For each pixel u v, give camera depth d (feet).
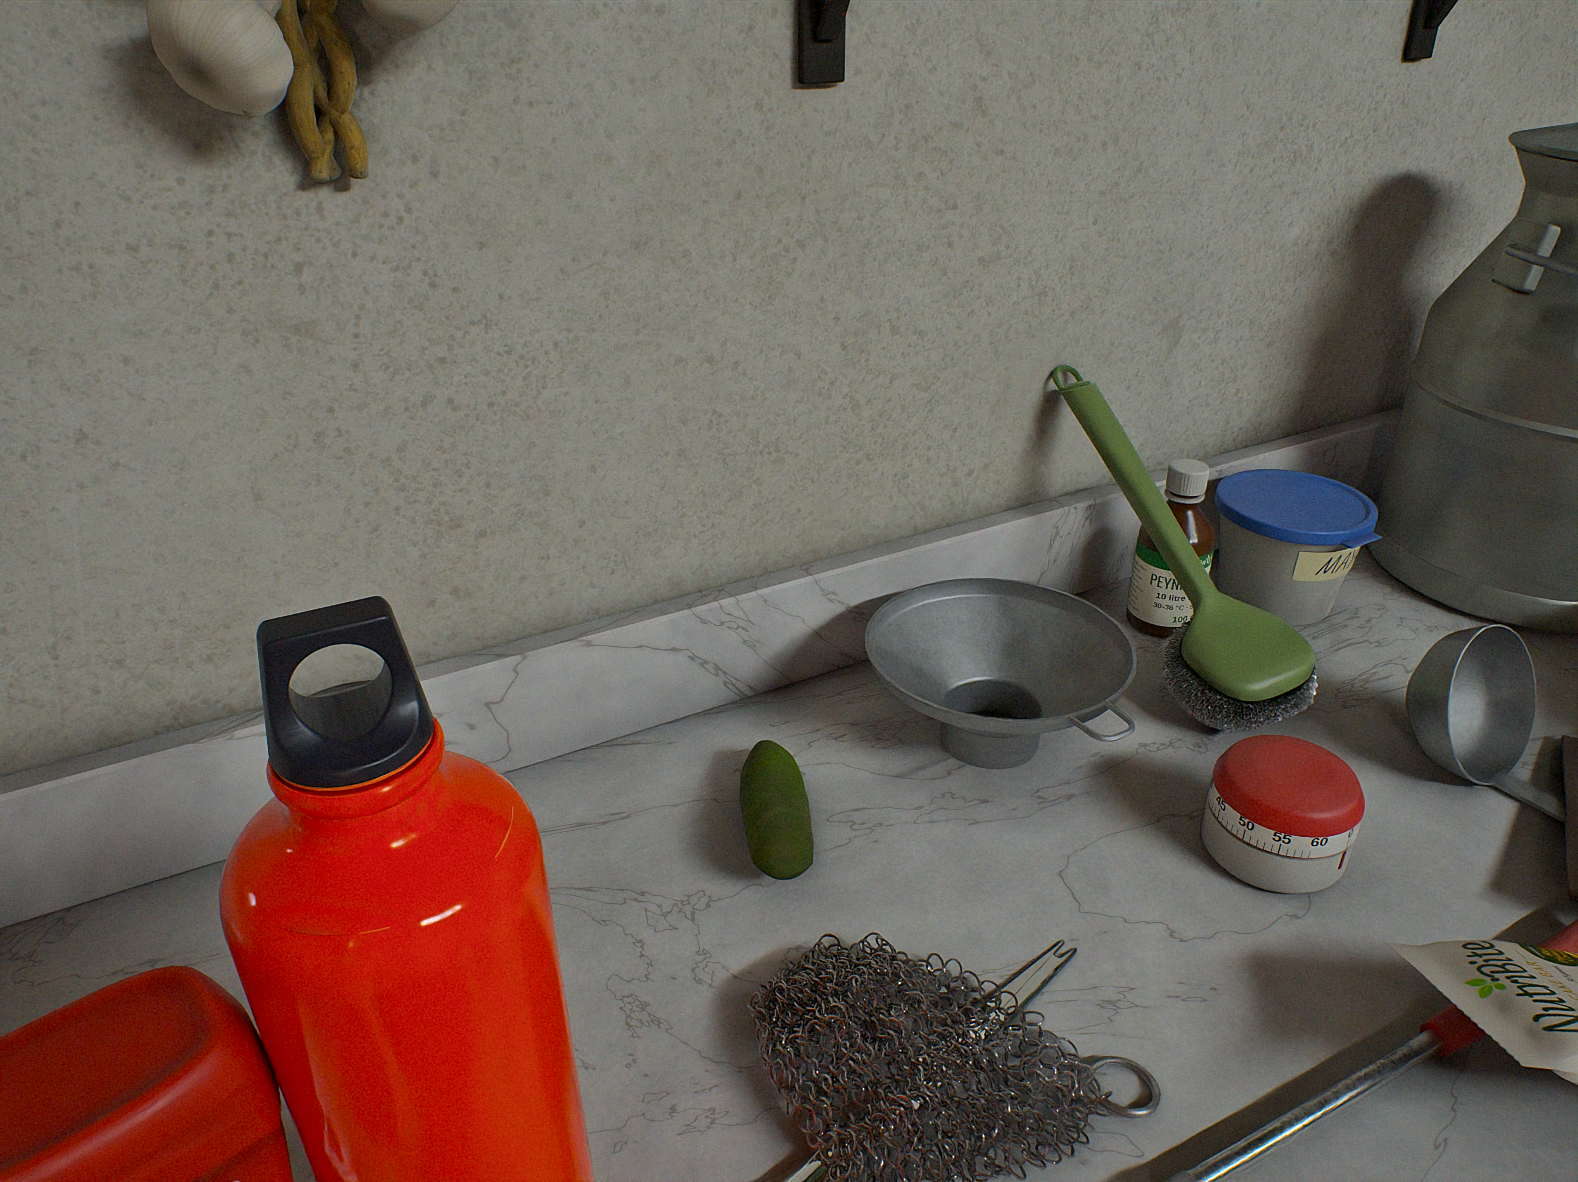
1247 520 2.284
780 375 1.955
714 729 2.069
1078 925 1.638
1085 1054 1.441
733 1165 1.309
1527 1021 1.248
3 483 1.442
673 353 1.837
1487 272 2.269
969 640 2.108
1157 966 1.568
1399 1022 1.475
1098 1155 1.315
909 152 1.889
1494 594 2.337
